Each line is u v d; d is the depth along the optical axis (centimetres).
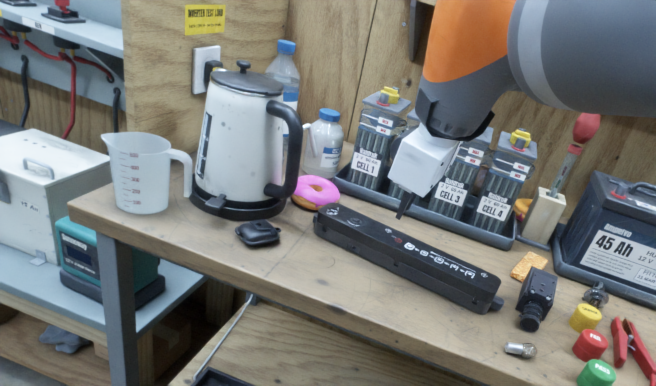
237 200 80.0
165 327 144.6
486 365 66.2
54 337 140.5
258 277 69.9
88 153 131.1
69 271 118.1
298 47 120.6
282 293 70.0
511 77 56.6
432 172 63.5
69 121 151.8
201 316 169.3
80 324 119.3
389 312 70.4
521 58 41.5
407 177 65.5
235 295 169.0
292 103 106.0
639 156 111.3
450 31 53.7
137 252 113.0
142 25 73.2
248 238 74.1
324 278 73.4
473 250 94.0
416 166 64.1
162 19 76.8
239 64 74.7
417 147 62.7
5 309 144.4
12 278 119.1
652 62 33.8
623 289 91.5
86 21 119.6
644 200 90.3
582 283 93.4
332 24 115.7
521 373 66.4
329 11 114.5
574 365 71.0
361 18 113.3
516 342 72.1
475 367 66.9
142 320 118.3
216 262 70.6
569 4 35.2
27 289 117.3
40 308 120.6
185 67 86.7
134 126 79.6
